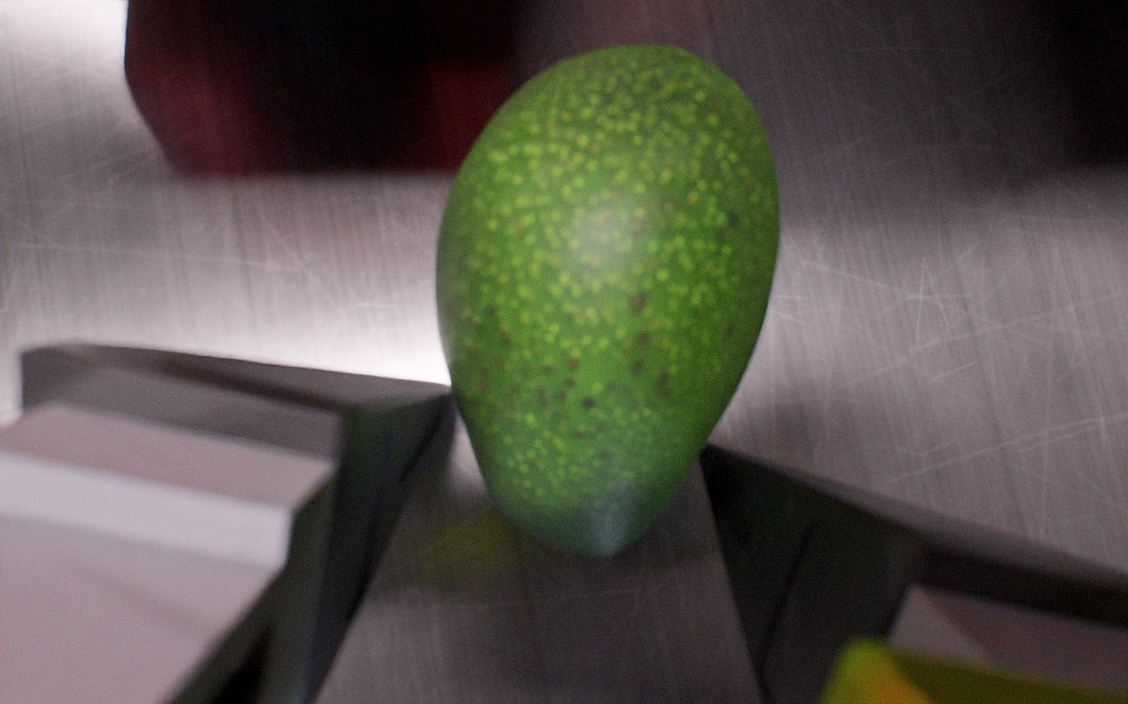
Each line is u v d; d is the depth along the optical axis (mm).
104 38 116
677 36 127
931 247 128
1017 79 134
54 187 113
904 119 130
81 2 117
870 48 131
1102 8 138
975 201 130
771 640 66
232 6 119
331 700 108
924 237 128
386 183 119
